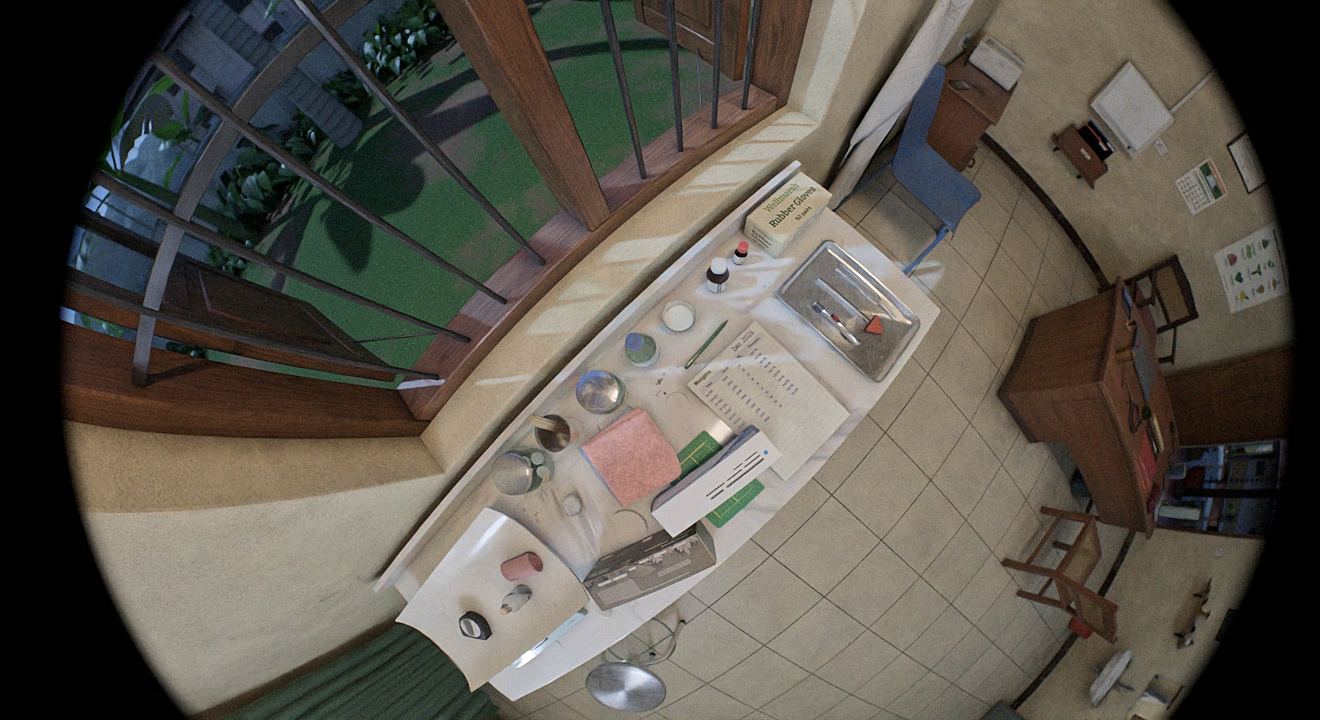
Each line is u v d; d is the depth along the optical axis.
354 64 0.132
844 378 0.718
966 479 1.417
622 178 0.638
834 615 1.349
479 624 0.553
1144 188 0.670
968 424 1.464
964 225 1.643
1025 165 1.568
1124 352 0.680
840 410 0.693
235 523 0.156
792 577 1.403
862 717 1.175
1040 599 1.021
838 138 0.899
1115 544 1.131
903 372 1.530
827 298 0.747
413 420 0.576
